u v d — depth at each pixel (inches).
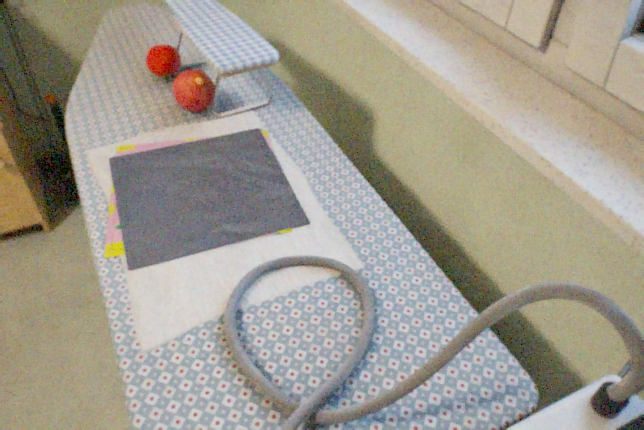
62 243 74.47
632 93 24.81
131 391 21.00
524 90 29.51
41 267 71.16
